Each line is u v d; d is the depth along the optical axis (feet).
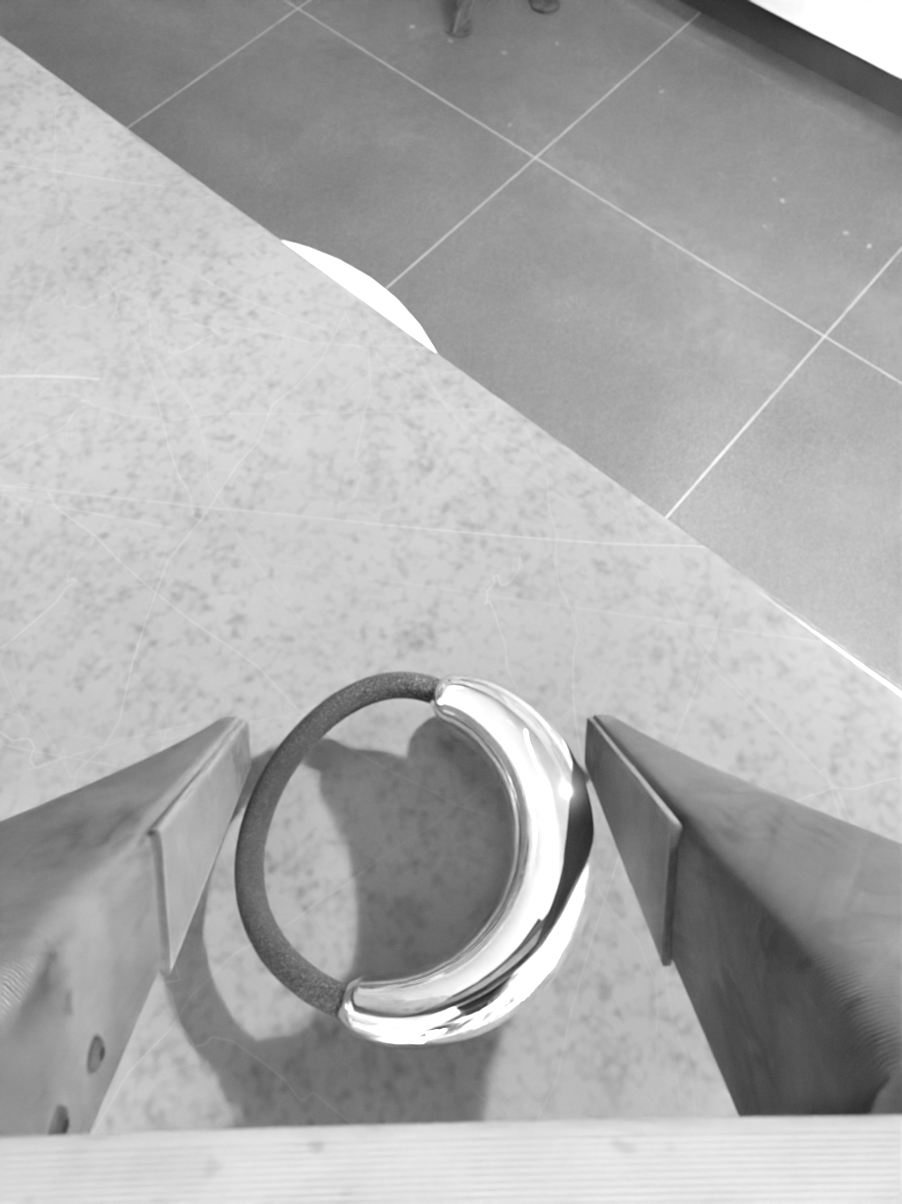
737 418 4.128
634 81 5.043
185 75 5.042
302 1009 0.417
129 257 0.603
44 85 0.669
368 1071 0.407
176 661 0.486
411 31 5.204
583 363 4.252
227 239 0.610
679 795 0.319
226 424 0.549
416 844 0.448
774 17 5.004
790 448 4.062
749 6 5.056
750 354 4.277
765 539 3.873
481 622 0.496
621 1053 0.410
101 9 5.260
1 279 0.594
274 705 0.476
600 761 0.412
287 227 4.591
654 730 0.472
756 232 4.591
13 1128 0.193
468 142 4.845
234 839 0.448
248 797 0.457
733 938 0.247
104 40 5.153
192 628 0.494
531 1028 0.414
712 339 4.312
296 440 0.545
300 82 5.026
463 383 0.562
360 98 4.978
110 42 5.146
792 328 4.341
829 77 5.035
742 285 4.449
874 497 3.960
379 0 5.312
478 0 5.317
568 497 0.529
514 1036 0.413
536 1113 0.401
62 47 5.125
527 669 0.485
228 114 4.920
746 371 4.236
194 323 0.580
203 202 0.623
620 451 4.052
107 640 0.491
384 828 0.451
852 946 0.209
